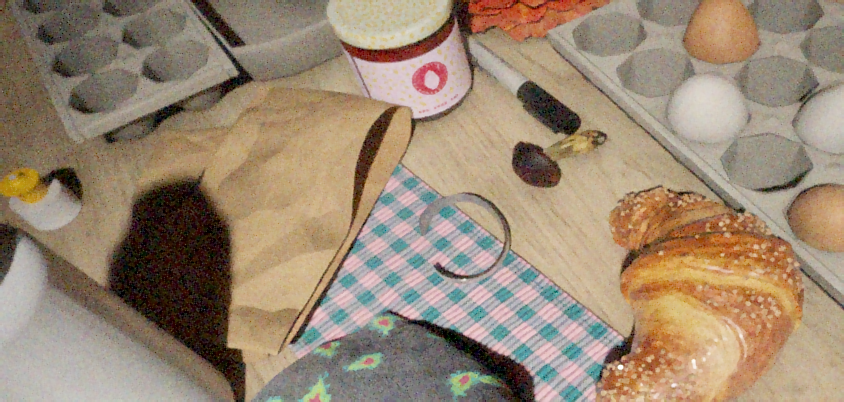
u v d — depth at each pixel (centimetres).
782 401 32.6
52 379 23.6
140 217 41.6
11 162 46.4
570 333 35.0
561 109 42.3
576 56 41.6
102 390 25.6
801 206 32.7
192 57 47.1
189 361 30.8
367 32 38.5
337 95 42.7
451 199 39.9
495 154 42.9
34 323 22.4
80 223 42.8
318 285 36.6
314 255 37.3
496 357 34.7
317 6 52.6
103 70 45.2
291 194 39.9
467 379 29.8
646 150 42.0
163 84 43.9
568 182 41.2
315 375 32.1
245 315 35.6
